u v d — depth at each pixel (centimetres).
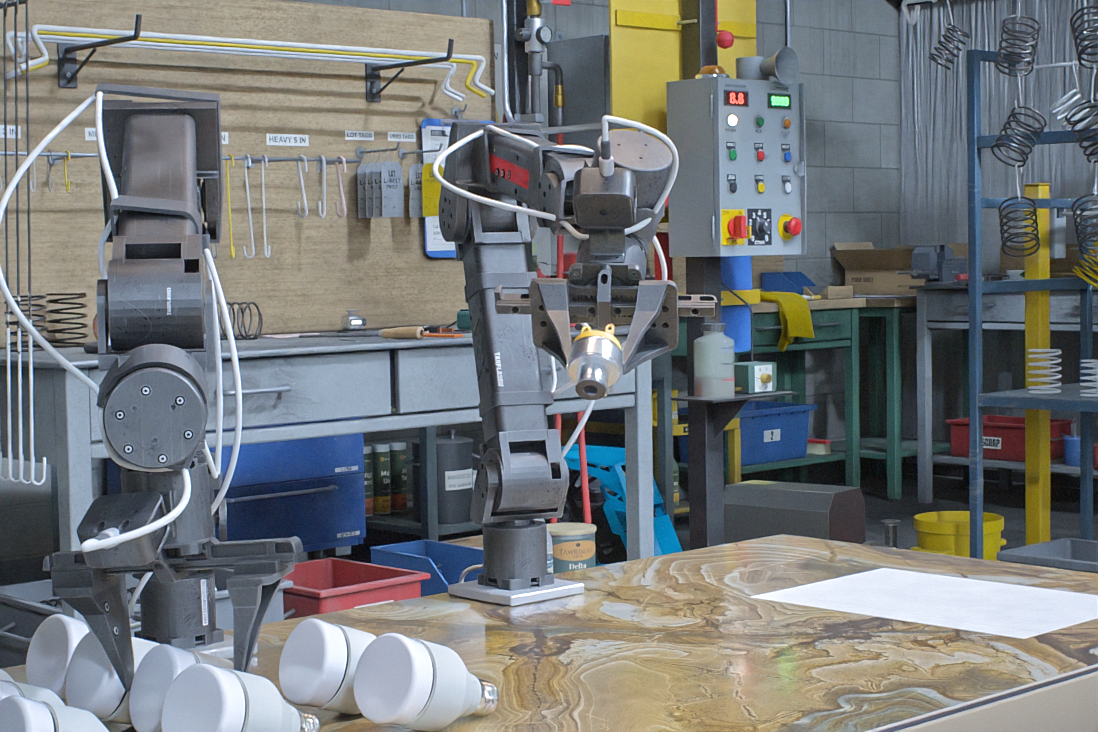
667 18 444.6
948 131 864.8
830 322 783.0
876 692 139.4
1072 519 733.4
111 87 143.5
